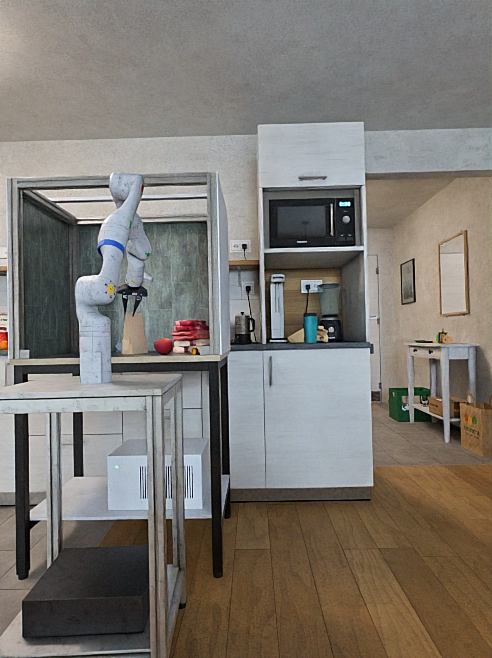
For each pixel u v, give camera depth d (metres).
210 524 2.145
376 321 5.751
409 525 2.086
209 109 2.661
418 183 4.068
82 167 3.023
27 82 2.342
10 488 2.370
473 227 3.677
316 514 2.237
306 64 2.239
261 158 2.380
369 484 2.339
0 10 1.828
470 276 3.746
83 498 1.923
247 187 3.002
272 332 2.780
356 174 2.370
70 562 1.337
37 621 1.145
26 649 1.101
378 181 3.991
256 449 2.352
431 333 4.589
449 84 2.449
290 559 1.794
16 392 1.081
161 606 1.076
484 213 3.500
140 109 2.643
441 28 1.995
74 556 1.373
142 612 1.154
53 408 1.079
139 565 1.310
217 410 1.678
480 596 1.516
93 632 1.149
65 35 1.987
